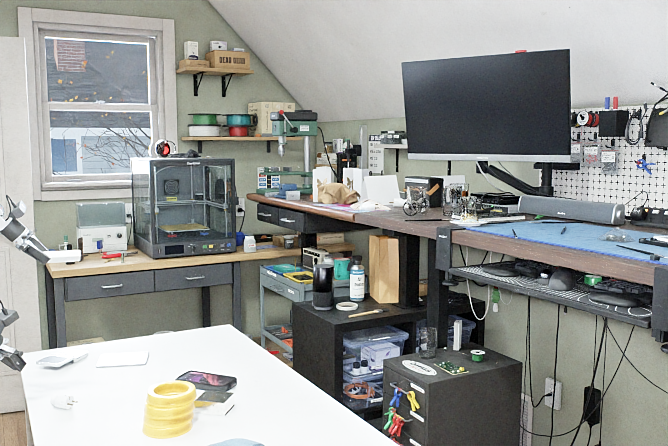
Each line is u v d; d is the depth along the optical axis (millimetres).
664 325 1334
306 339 2718
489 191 2877
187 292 4047
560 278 1644
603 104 2317
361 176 2920
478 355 2351
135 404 1790
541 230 1931
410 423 2251
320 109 4098
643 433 2251
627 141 2183
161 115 3854
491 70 2175
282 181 4278
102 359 2138
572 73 2297
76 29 3579
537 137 2142
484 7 2329
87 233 3495
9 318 1586
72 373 2030
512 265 1912
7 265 3383
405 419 2278
